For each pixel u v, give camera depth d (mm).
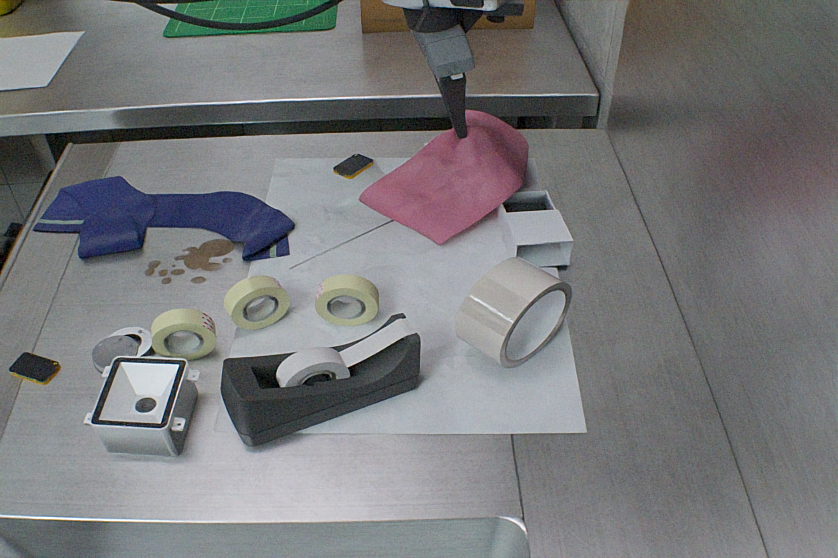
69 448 639
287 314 756
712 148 661
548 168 936
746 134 591
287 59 1155
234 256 822
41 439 645
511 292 650
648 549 567
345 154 961
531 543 574
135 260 819
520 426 656
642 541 572
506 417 663
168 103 1064
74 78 1133
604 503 599
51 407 671
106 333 739
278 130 1806
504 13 706
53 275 802
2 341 731
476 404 674
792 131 516
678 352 716
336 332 738
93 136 1794
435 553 635
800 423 517
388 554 634
